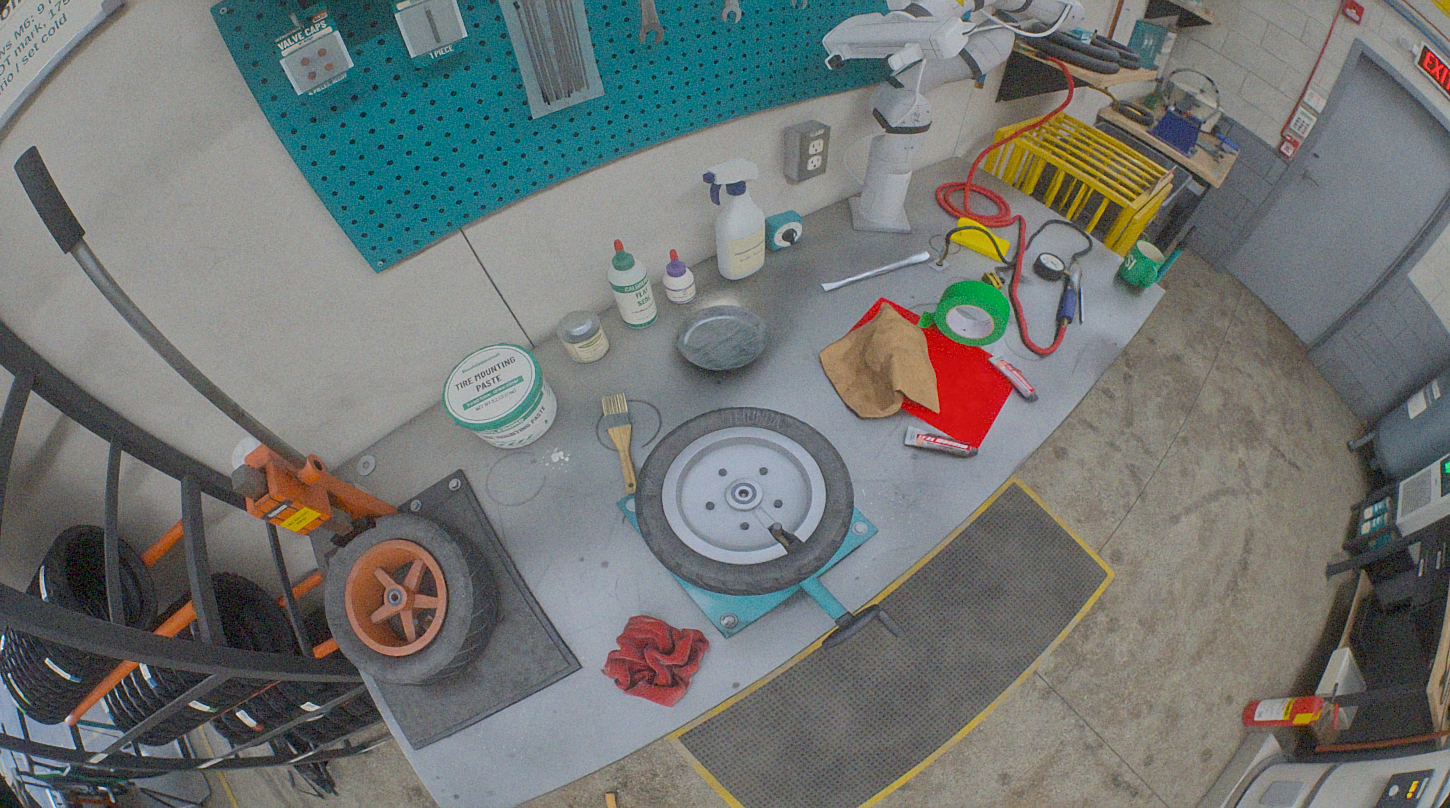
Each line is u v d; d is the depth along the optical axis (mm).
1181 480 1508
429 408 794
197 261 343
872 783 1053
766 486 564
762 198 914
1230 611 1169
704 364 797
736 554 504
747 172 729
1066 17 545
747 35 568
